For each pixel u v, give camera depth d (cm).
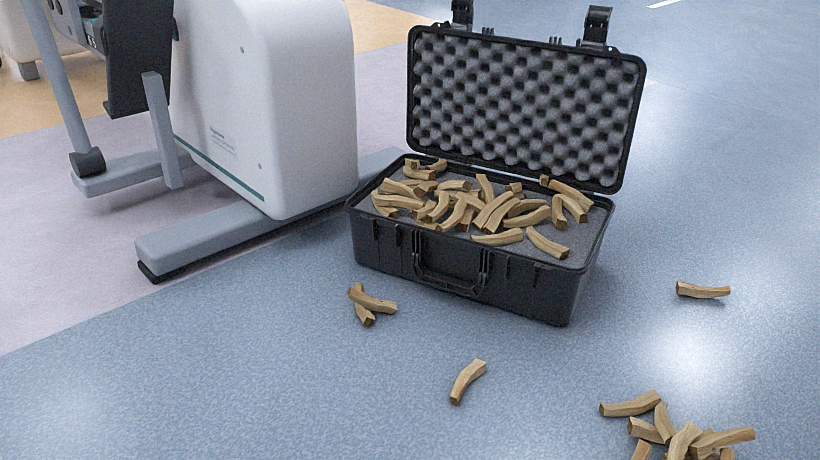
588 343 114.6
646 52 271.7
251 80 119.4
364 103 215.9
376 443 95.2
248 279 129.8
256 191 135.6
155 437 95.6
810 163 179.8
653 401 100.6
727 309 123.3
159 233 131.5
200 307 122.0
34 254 136.6
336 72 126.0
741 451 94.7
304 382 105.6
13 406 100.4
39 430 96.5
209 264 134.2
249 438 95.7
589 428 98.1
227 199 158.1
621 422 99.1
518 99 130.5
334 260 136.0
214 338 114.5
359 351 112.1
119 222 148.2
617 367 109.4
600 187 131.8
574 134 130.3
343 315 120.4
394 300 124.5
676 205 158.2
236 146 135.2
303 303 123.4
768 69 253.4
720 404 102.5
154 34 131.2
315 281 129.5
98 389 103.7
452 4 129.7
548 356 111.6
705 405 102.3
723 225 150.3
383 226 124.4
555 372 108.2
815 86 236.5
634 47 278.0
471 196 126.2
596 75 122.7
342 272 132.3
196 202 156.7
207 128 143.7
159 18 128.8
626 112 122.6
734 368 109.6
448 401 102.4
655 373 108.3
